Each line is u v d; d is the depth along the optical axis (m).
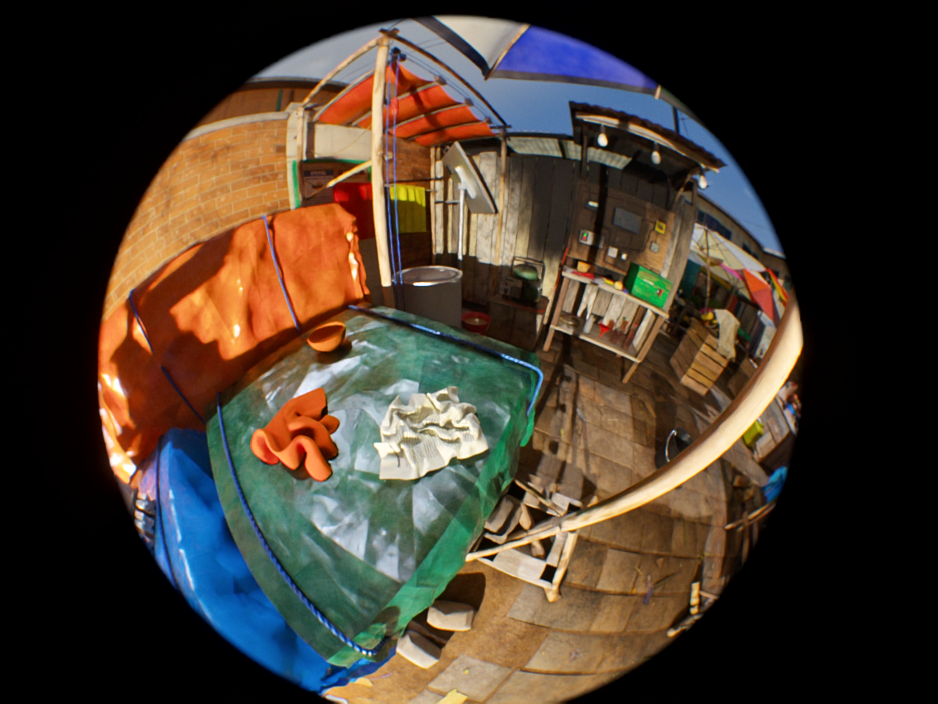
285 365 0.472
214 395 0.380
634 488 0.240
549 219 1.503
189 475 0.166
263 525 0.166
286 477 0.243
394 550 0.188
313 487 0.241
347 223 0.635
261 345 0.536
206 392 0.348
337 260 0.698
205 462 0.260
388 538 0.201
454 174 1.230
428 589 0.173
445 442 0.318
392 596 0.137
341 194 1.012
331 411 0.363
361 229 1.330
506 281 1.679
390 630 0.115
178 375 0.242
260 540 0.139
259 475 0.230
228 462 0.217
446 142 1.274
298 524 0.188
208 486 0.217
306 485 0.241
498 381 0.439
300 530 0.182
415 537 0.206
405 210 1.576
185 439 0.219
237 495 0.184
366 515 0.223
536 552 0.592
